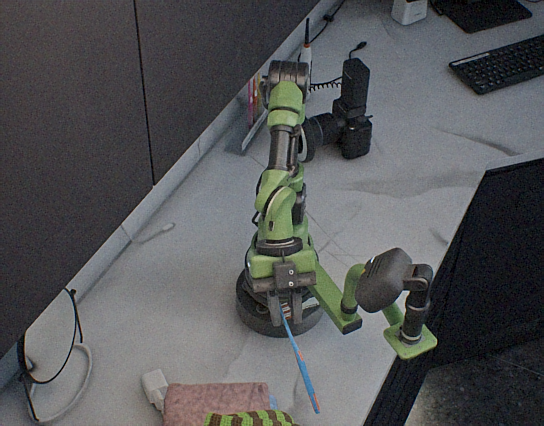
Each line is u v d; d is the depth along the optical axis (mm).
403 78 2286
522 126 2149
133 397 1555
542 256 2439
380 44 2400
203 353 1629
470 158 2056
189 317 1690
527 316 2637
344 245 1840
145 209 1850
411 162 2041
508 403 2692
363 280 1188
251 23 1169
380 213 1913
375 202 1939
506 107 2204
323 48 2380
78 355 1609
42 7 750
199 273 1773
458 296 2436
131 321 1680
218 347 1639
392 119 2158
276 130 1280
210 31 1064
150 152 1026
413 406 2676
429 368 2775
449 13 2503
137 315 1691
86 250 959
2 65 726
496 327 2620
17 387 1565
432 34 2443
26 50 749
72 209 904
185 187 1960
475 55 2334
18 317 877
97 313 1692
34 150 808
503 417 2655
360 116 1995
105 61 869
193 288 1744
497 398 2704
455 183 1991
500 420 2647
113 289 1737
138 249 1818
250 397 1484
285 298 1605
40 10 749
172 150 1075
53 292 924
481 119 2166
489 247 2324
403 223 1892
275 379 1590
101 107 891
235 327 1675
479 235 2272
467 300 2465
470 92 2247
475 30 2447
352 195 1953
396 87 2256
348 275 1422
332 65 2322
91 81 858
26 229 838
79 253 947
